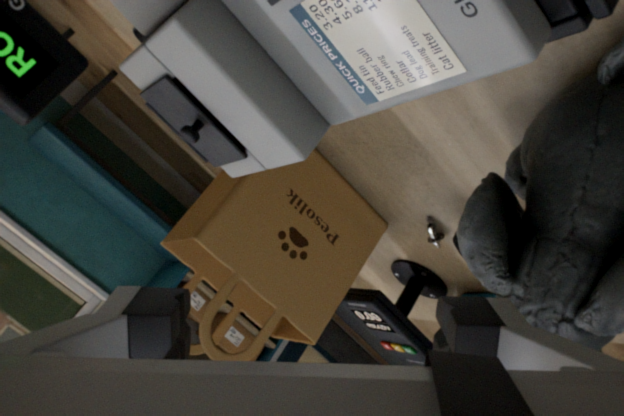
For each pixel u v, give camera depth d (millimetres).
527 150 493
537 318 434
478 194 449
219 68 457
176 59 478
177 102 526
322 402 70
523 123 576
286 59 470
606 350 2361
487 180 460
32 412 66
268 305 891
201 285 3010
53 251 2974
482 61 366
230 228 735
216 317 3215
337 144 782
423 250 884
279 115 484
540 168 463
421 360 928
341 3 390
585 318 407
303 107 498
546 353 104
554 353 103
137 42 857
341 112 485
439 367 75
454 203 744
